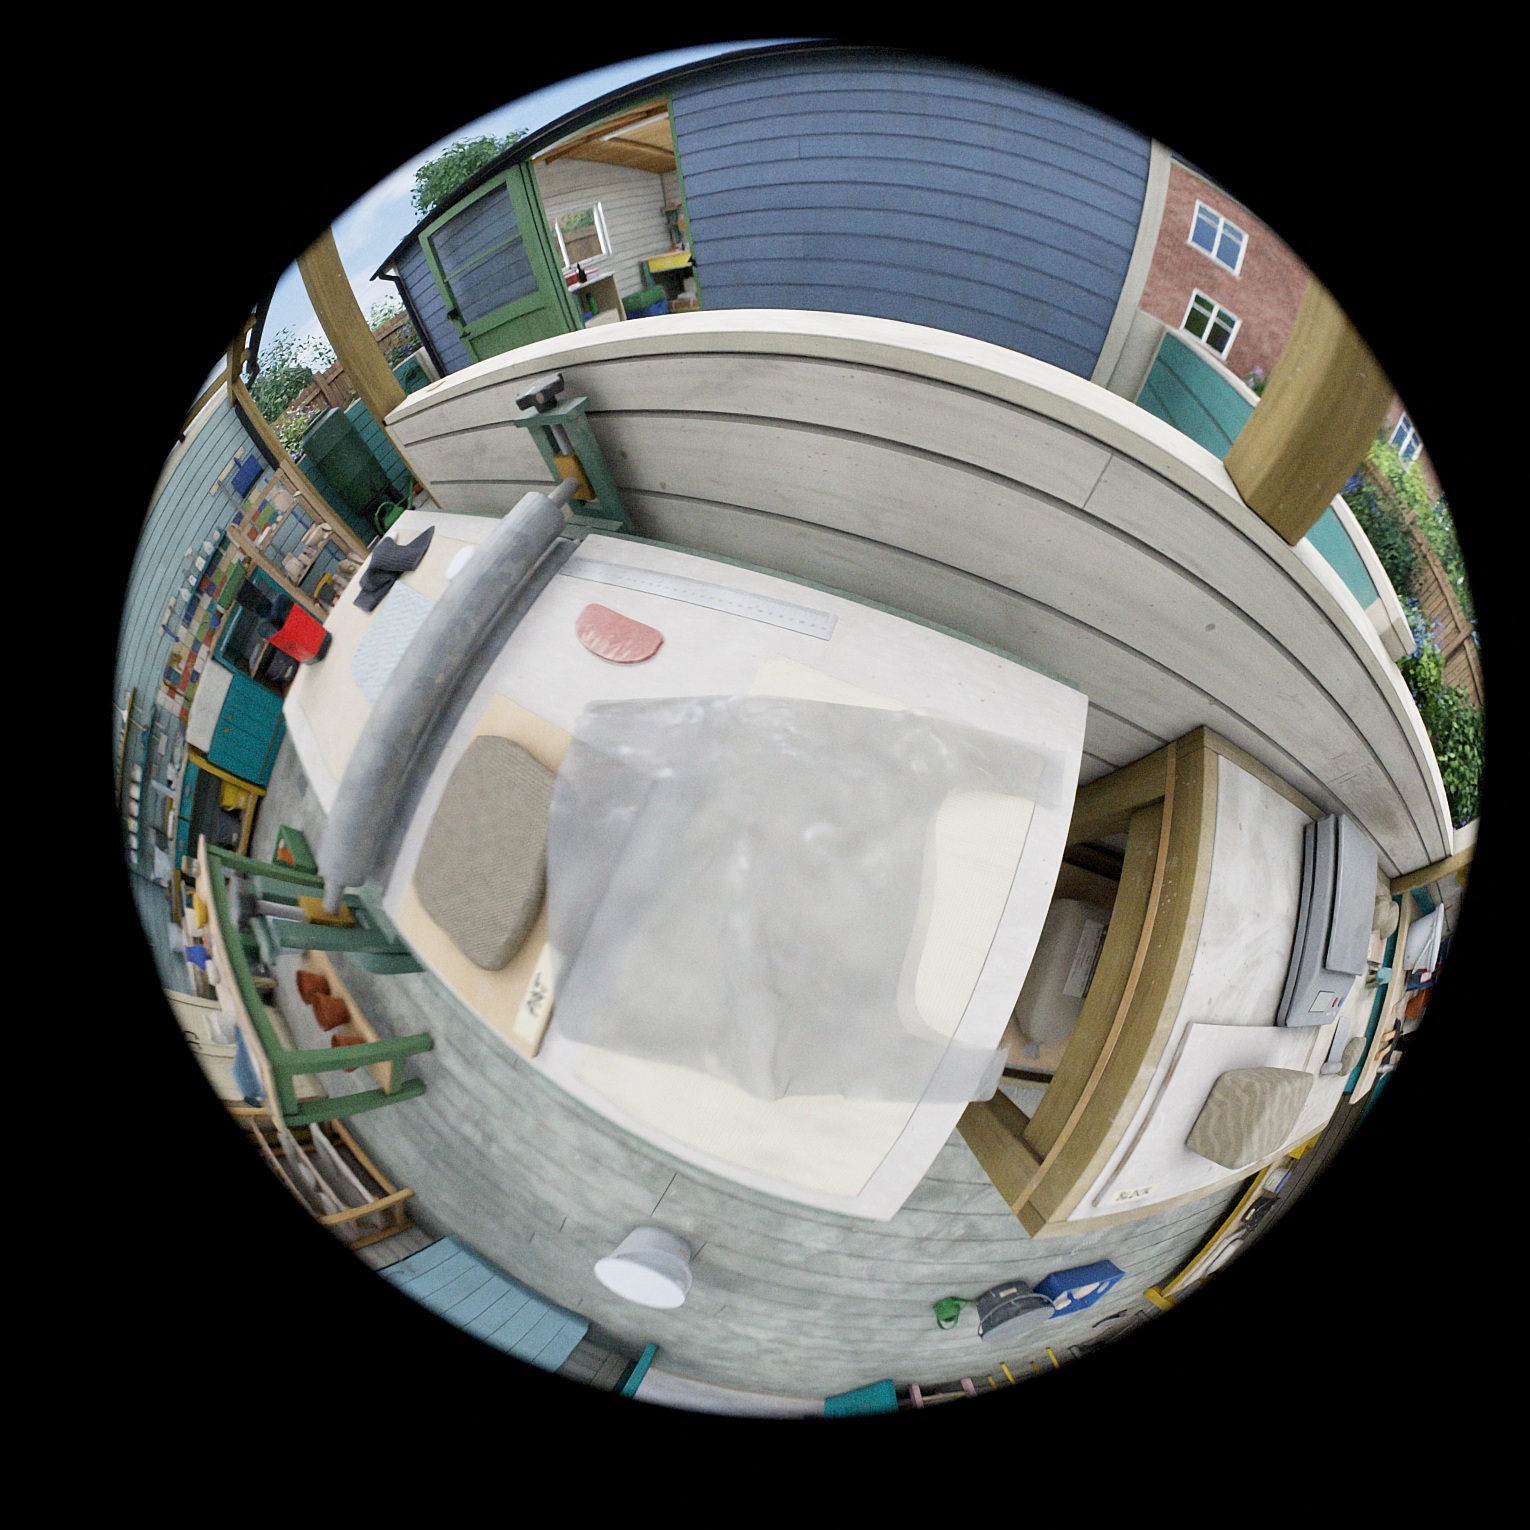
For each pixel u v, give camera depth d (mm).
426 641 286
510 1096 792
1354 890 162
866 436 294
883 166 430
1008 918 258
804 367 247
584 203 1250
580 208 1290
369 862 254
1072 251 492
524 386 317
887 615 354
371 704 347
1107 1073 265
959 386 220
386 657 366
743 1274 527
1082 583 317
